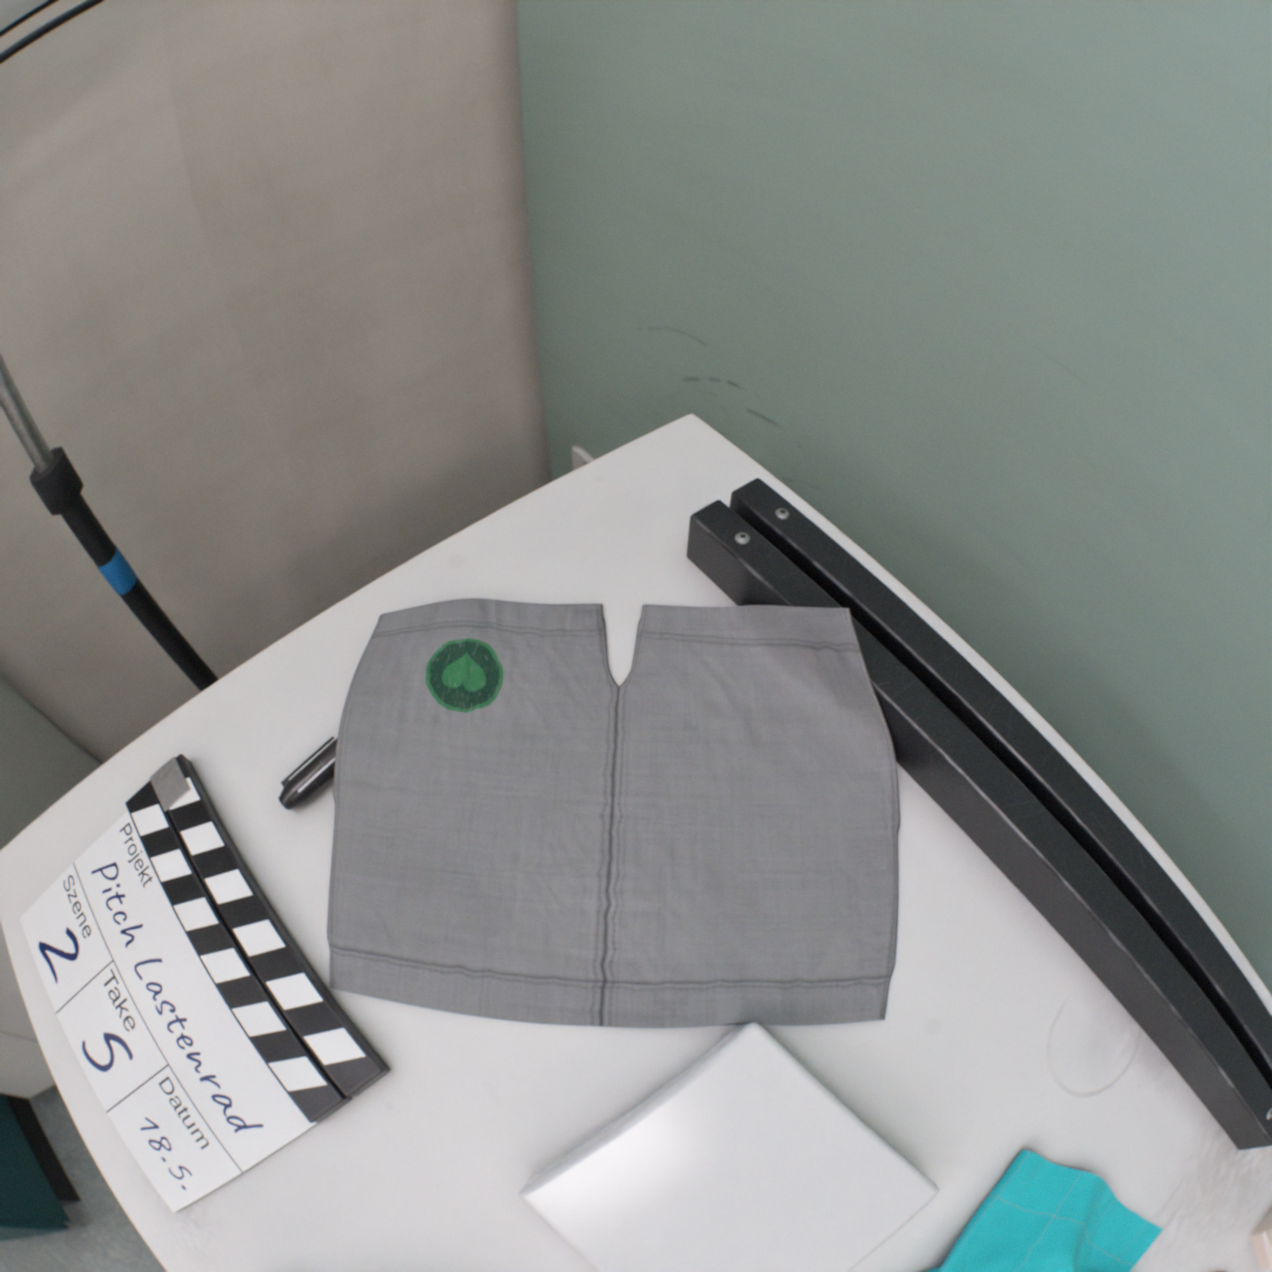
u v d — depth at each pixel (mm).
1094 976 265
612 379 850
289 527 884
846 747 334
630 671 358
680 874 300
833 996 269
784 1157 203
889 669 321
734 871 301
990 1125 229
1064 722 533
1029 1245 174
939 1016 262
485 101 602
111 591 717
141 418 608
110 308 485
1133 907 251
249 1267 166
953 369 450
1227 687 364
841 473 618
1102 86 209
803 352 567
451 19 481
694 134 491
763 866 303
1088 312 330
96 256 428
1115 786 507
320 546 948
